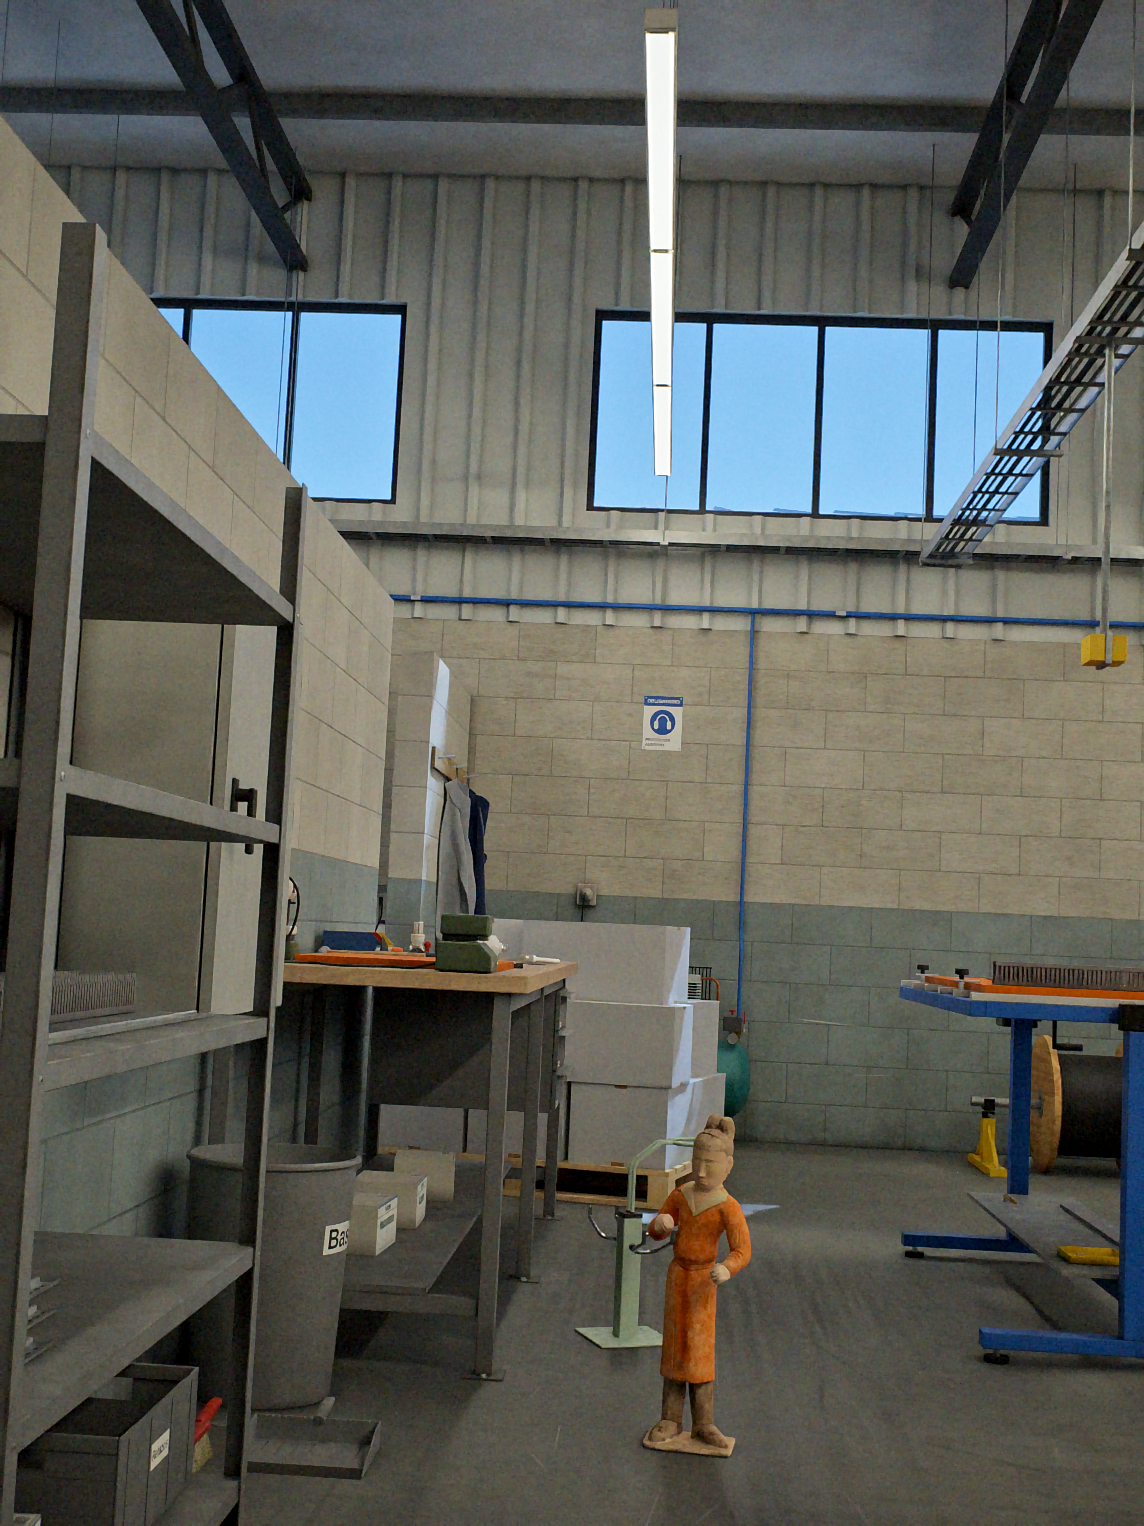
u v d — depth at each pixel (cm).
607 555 946.6
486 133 919.0
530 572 949.8
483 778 940.7
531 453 955.9
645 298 960.6
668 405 789.6
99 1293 240.3
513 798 938.8
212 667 320.8
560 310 962.5
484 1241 411.5
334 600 560.2
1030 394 633.4
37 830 179.2
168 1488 261.9
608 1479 336.6
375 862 659.7
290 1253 374.7
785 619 940.0
